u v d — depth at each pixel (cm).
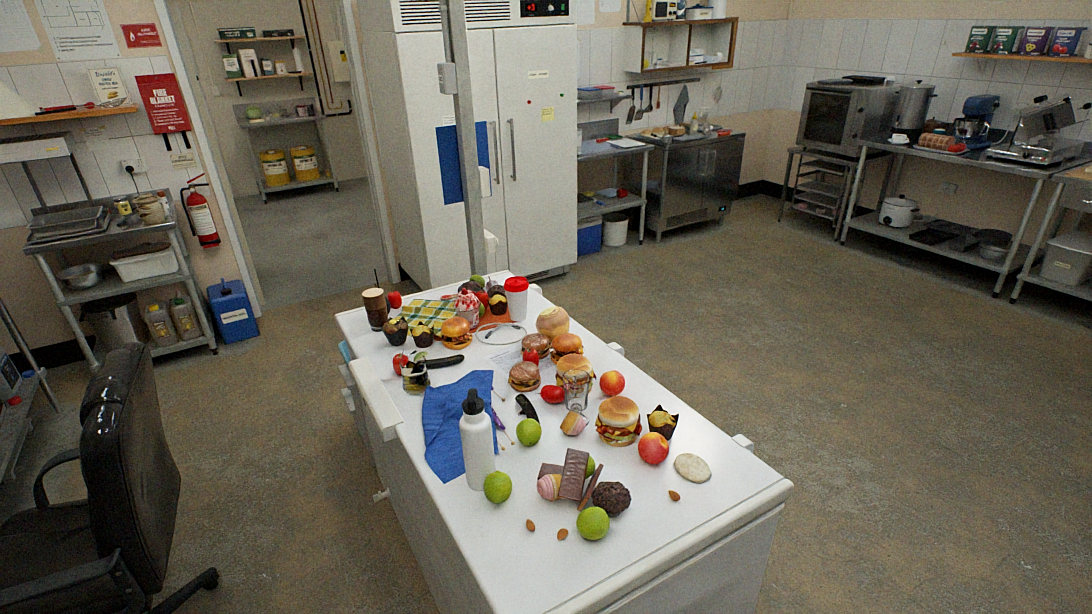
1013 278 419.8
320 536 231.7
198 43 600.5
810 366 327.6
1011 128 411.3
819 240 498.2
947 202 463.3
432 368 180.5
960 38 423.5
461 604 150.2
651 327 373.3
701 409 296.3
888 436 273.1
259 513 243.4
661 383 317.8
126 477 138.8
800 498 241.0
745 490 131.1
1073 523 224.2
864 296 402.1
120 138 322.9
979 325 361.7
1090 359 324.0
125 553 145.3
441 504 130.4
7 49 284.8
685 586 126.4
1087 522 224.3
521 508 128.6
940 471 251.7
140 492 150.2
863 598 199.6
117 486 136.4
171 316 347.2
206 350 365.9
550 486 127.3
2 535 168.5
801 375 320.0
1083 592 198.0
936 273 431.6
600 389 167.7
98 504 136.7
